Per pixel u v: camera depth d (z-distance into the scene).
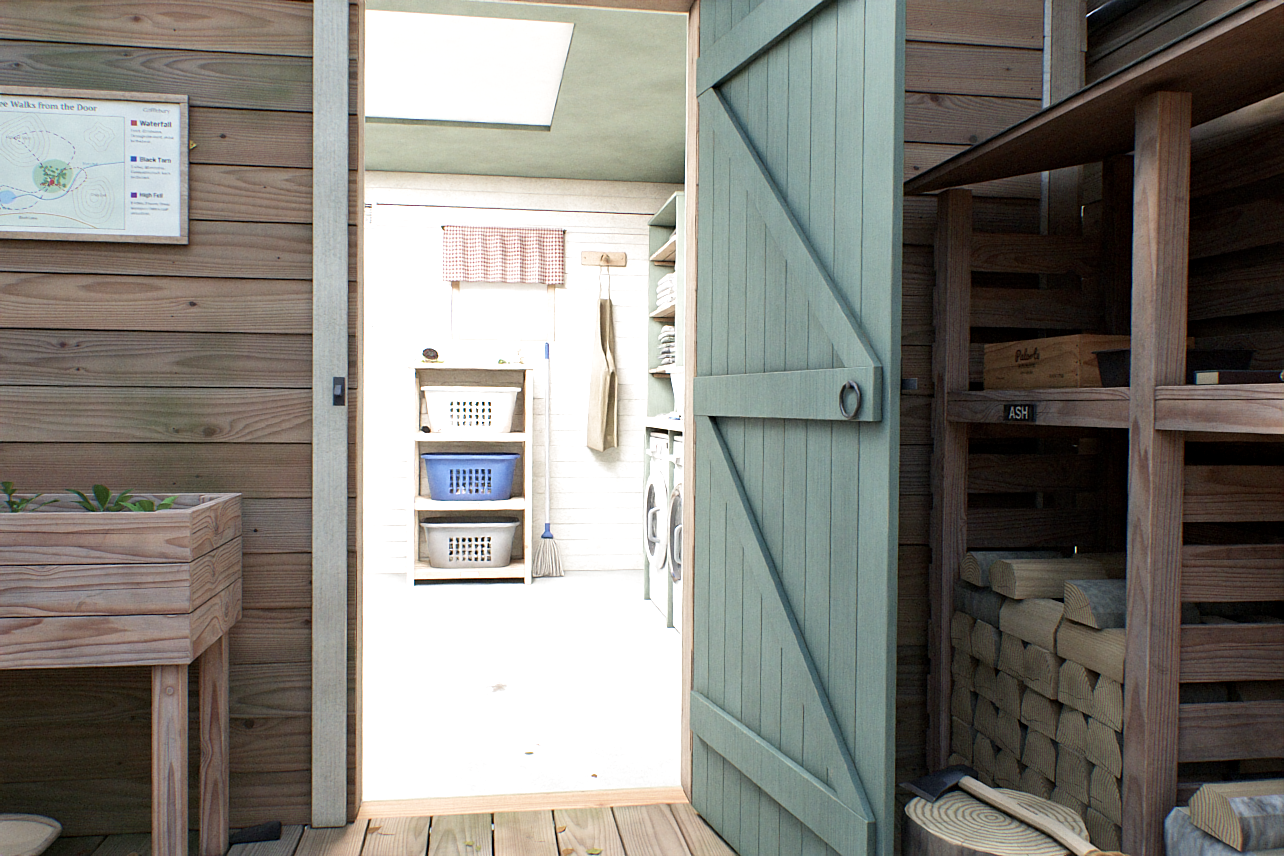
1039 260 2.468
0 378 2.219
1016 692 2.076
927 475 2.547
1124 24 2.534
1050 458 2.484
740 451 2.169
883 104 1.641
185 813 1.893
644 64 3.890
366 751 2.830
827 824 1.774
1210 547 1.685
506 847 2.227
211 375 2.285
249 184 2.288
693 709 2.376
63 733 2.257
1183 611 1.845
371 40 3.741
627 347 5.952
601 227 5.916
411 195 5.747
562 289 5.888
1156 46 2.419
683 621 2.579
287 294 2.308
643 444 5.979
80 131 2.223
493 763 2.745
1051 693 1.933
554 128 4.804
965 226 2.374
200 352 2.282
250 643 2.311
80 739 2.262
